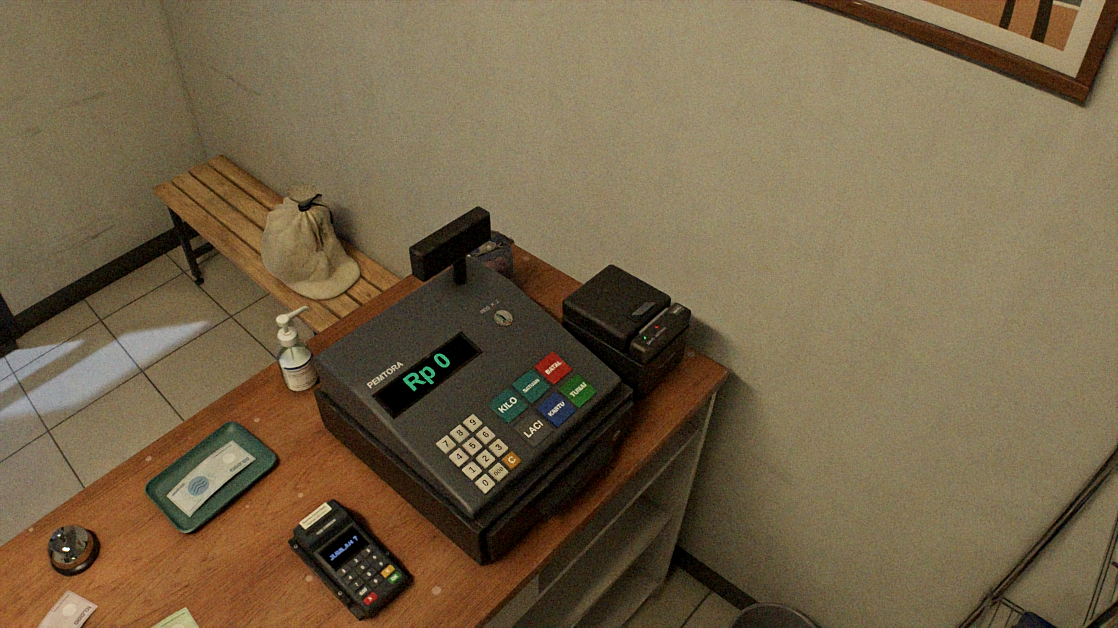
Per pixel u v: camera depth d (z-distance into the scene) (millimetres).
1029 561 1212
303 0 1941
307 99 2202
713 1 1141
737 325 1474
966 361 1151
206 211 2651
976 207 1015
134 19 2557
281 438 1271
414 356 1161
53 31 2343
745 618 1773
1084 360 1002
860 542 1539
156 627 1000
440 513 1090
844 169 1138
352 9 1809
